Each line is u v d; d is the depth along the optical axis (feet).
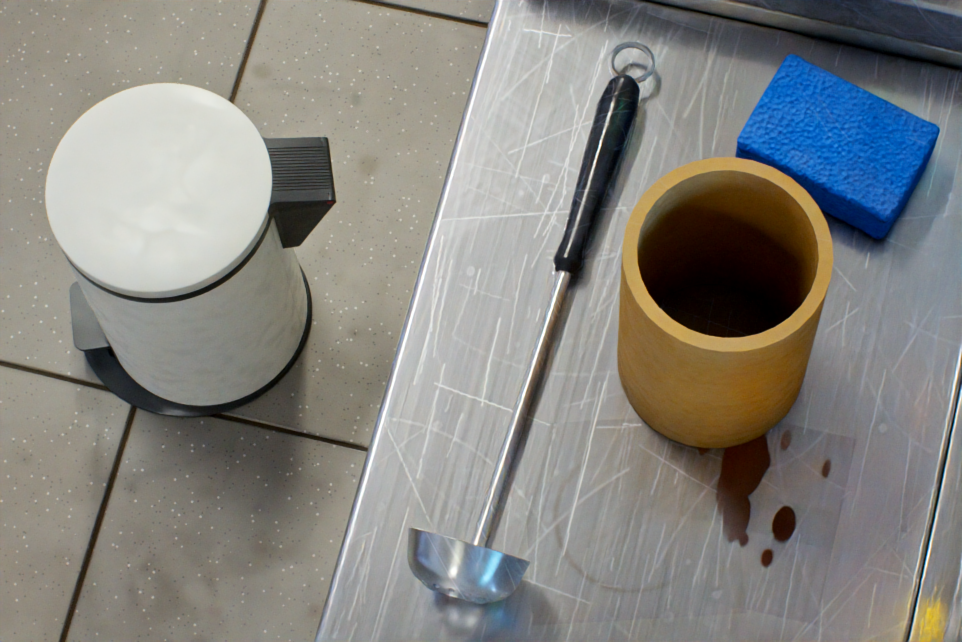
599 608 3.709
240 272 6.054
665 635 3.691
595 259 3.901
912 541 3.725
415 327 3.873
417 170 7.010
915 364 3.822
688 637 3.688
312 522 6.668
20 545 6.674
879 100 3.878
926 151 3.846
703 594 3.710
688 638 3.688
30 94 7.140
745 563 3.724
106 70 7.157
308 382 6.805
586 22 4.044
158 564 6.643
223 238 5.972
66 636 6.590
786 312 3.793
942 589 3.698
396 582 3.734
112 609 6.604
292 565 6.629
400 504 3.776
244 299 6.202
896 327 3.844
